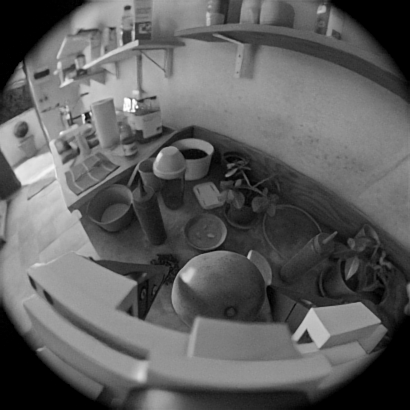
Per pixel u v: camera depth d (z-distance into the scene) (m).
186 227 0.441
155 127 0.682
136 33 0.350
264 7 0.161
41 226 1.214
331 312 0.051
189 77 0.554
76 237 1.232
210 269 0.109
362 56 0.116
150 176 0.493
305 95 0.350
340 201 0.411
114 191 0.467
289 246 0.433
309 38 0.156
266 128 0.502
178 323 0.279
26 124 1.833
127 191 0.459
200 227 0.458
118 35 0.585
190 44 0.445
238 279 0.103
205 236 0.439
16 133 1.664
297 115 0.404
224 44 0.385
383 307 0.221
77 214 1.417
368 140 0.284
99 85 1.079
